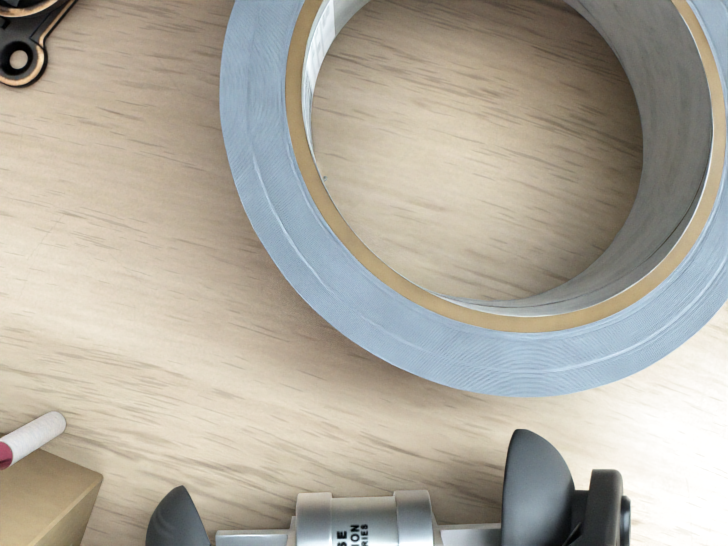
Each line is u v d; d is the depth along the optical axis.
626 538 0.176
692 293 0.155
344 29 0.196
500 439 0.211
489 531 0.199
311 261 0.165
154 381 0.220
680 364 0.200
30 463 0.214
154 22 0.202
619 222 0.196
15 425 0.227
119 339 0.219
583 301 0.167
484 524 0.202
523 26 0.189
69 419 0.225
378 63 0.197
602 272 0.184
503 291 0.203
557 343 0.161
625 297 0.157
